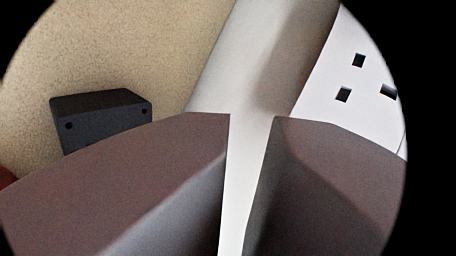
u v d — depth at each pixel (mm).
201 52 184
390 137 76
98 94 128
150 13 133
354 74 88
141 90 161
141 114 125
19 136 111
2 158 108
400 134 72
